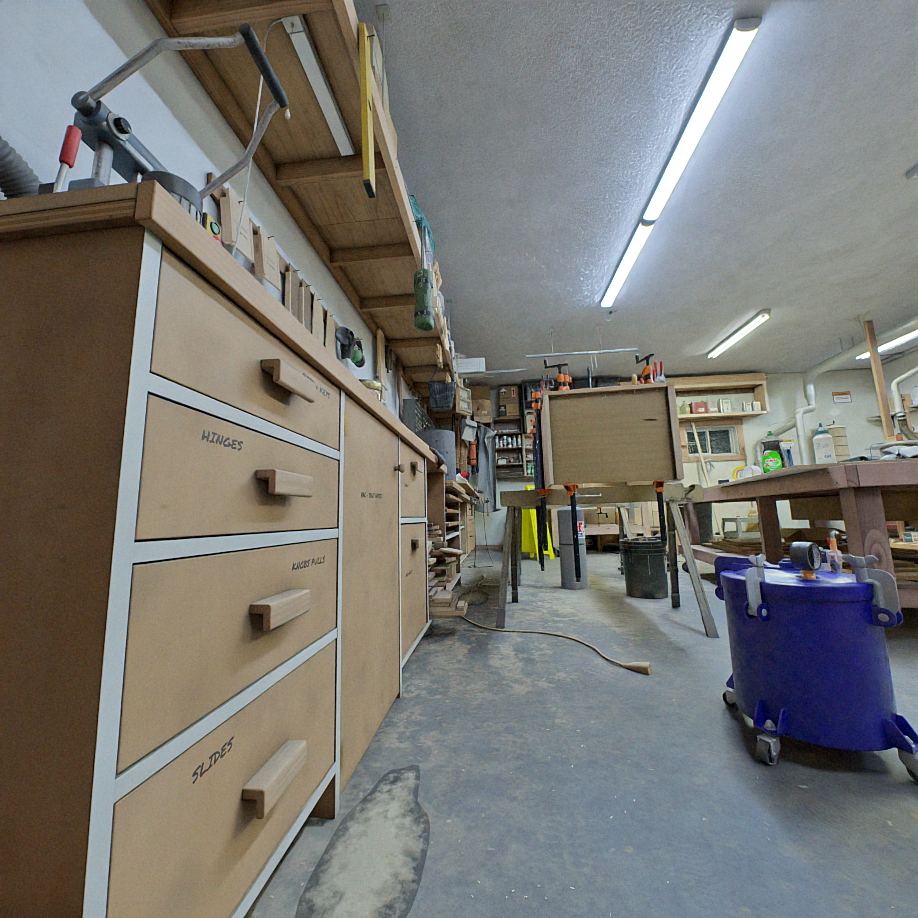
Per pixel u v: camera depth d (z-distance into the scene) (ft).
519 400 22.800
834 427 19.344
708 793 2.514
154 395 1.262
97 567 1.079
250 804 1.616
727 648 5.176
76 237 1.246
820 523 11.223
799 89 6.912
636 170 8.536
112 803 1.042
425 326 6.670
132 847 1.098
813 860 1.997
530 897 1.858
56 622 1.068
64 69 3.083
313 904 1.848
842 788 2.508
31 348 1.204
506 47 6.210
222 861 1.441
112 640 1.066
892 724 2.595
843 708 2.649
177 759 1.267
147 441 1.210
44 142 2.928
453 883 1.942
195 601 1.375
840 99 7.090
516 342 16.918
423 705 3.840
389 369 11.568
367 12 5.722
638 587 8.454
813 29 6.026
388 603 3.744
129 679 1.116
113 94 3.500
